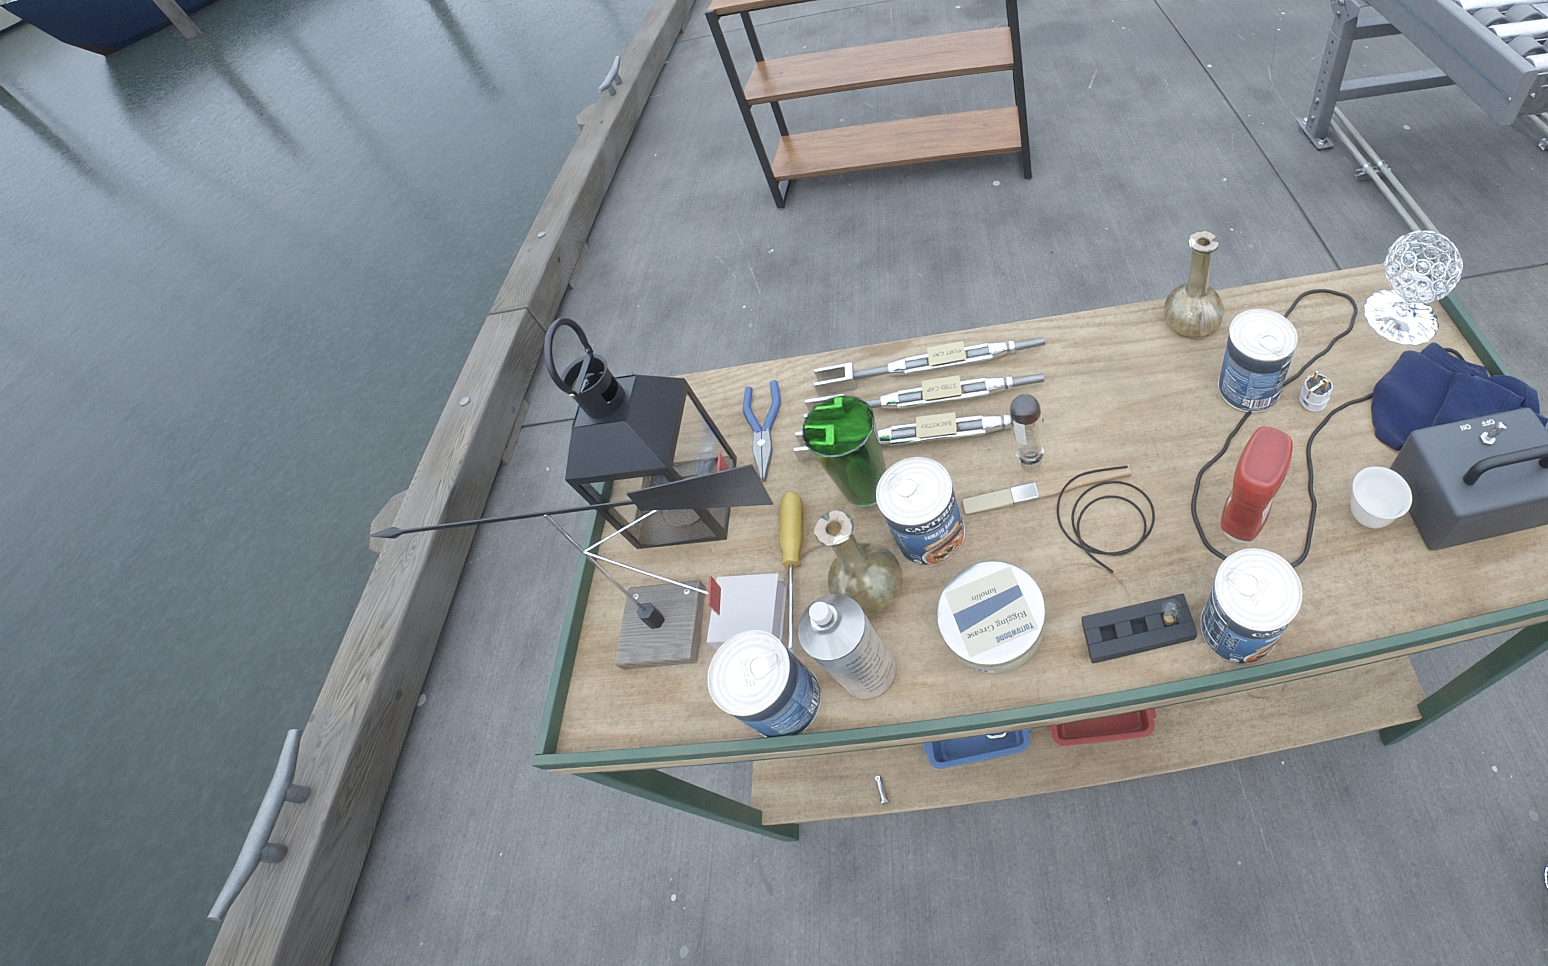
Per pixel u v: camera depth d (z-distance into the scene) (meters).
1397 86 2.574
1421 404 0.920
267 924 1.151
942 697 0.762
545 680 1.631
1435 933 1.125
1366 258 2.276
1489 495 0.738
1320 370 0.996
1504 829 1.213
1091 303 2.281
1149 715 1.220
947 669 0.783
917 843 1.336
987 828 1.343
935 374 1.074
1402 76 2.583
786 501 0.924
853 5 4.110
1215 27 3.449
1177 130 2.870
